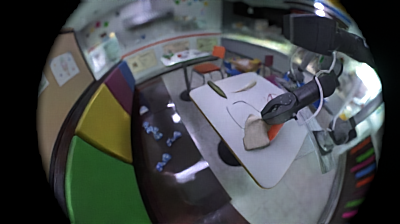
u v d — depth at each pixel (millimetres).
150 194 409
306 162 805
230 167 911
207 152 1027
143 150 601
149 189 429
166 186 457
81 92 189
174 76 2242
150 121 779
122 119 516
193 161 568
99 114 281
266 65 1203
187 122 1295
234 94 486
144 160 552
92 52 1108
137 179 419
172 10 1903
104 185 156
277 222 447
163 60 1026
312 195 502
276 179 223
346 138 111
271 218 498
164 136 683
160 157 577
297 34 82
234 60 1639
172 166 542
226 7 2875
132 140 607
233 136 333
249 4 2620
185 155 593
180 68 2558
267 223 471
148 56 1745
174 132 703
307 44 82
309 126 310
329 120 1214
